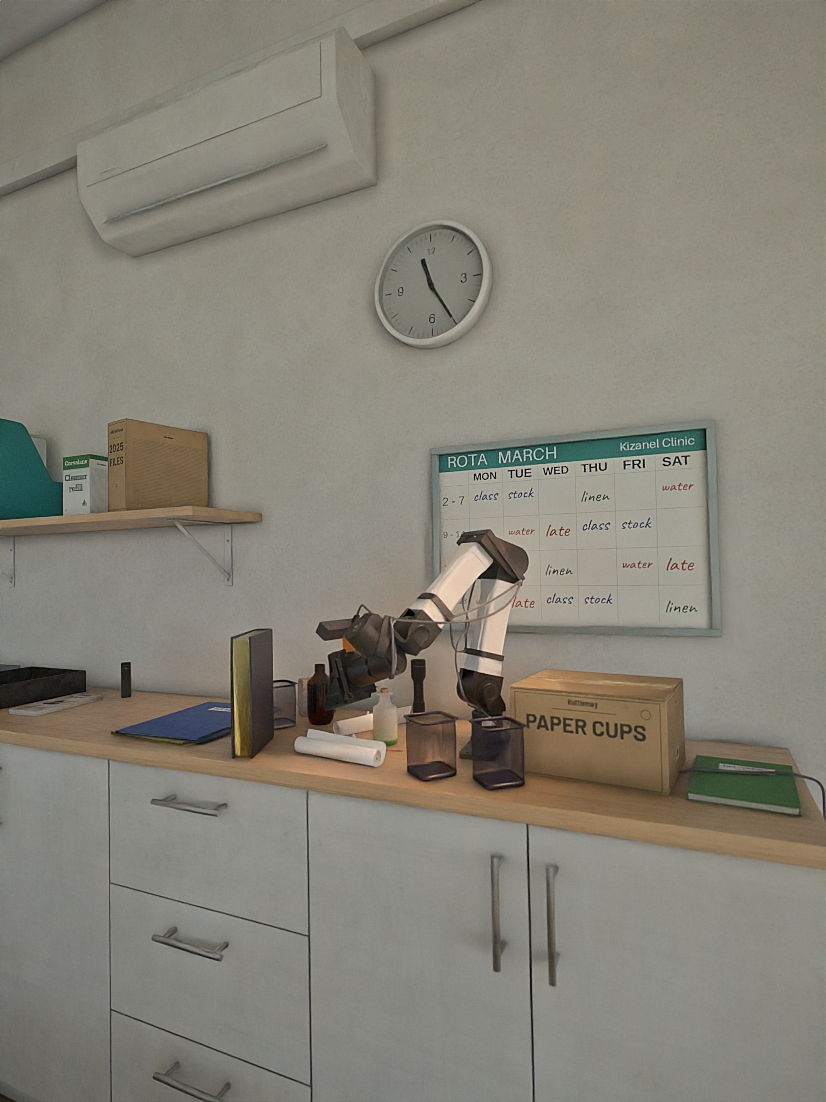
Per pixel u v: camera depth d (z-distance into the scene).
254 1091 1.164
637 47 1.358
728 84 1.284
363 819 1.078
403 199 1.587
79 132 2.031
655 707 0.983
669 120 1.329
